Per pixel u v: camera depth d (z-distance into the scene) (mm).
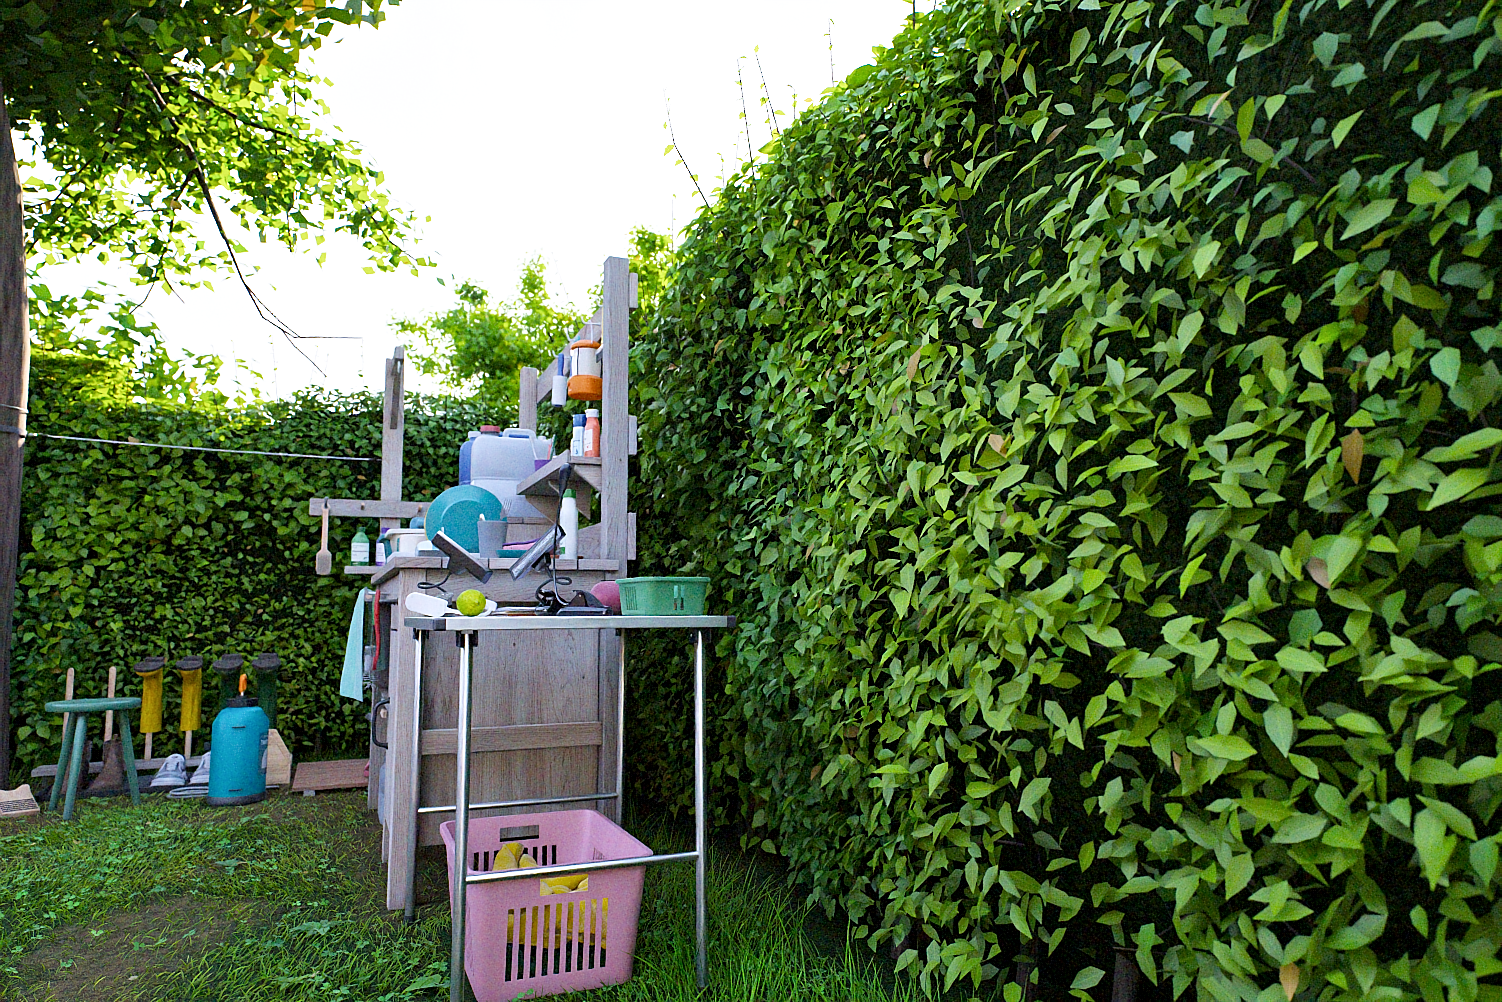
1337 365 1233
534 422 4080
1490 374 989
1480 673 1071
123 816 3503
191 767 4620
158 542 4905
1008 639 1324
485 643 2648
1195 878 1134
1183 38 1560
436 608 2208
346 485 5190
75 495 4775
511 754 2647
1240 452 1208
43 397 4838
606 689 2699
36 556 4662
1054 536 1289
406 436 5424
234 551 5178
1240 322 1198
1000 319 1799
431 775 2567
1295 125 1252
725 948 2046
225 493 5029
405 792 2485
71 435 4779
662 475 3452
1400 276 1045
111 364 5033
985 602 1435
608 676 2704
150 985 1992
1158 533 1291
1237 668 1109
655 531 3987
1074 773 1495
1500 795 955
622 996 1889
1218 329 1350
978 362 1795
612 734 2694
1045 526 1503
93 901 2585
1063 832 1449
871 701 1795
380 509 4935
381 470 5261
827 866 2256
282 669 5128
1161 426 1380
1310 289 1247
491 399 21637
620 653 2561
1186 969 1234
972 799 1591
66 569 4693
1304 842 1052
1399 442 1044
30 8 4033
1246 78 1323
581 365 3068
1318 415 1249
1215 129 1309
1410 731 1040
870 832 1888
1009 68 1794
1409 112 1138
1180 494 1330
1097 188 1733
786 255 2337
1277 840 1043
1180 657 1273
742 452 2743
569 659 2728
